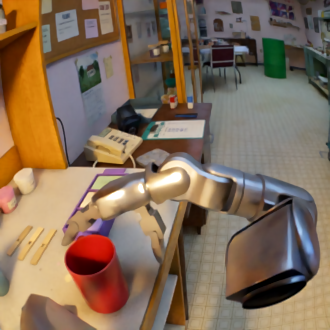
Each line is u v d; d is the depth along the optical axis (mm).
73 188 694
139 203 350
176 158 339
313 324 920
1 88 708
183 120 1446
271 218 190
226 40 6577
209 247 1636
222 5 6074
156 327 709
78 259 385
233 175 336
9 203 617
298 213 173
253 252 174
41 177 772
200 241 1693
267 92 4318
